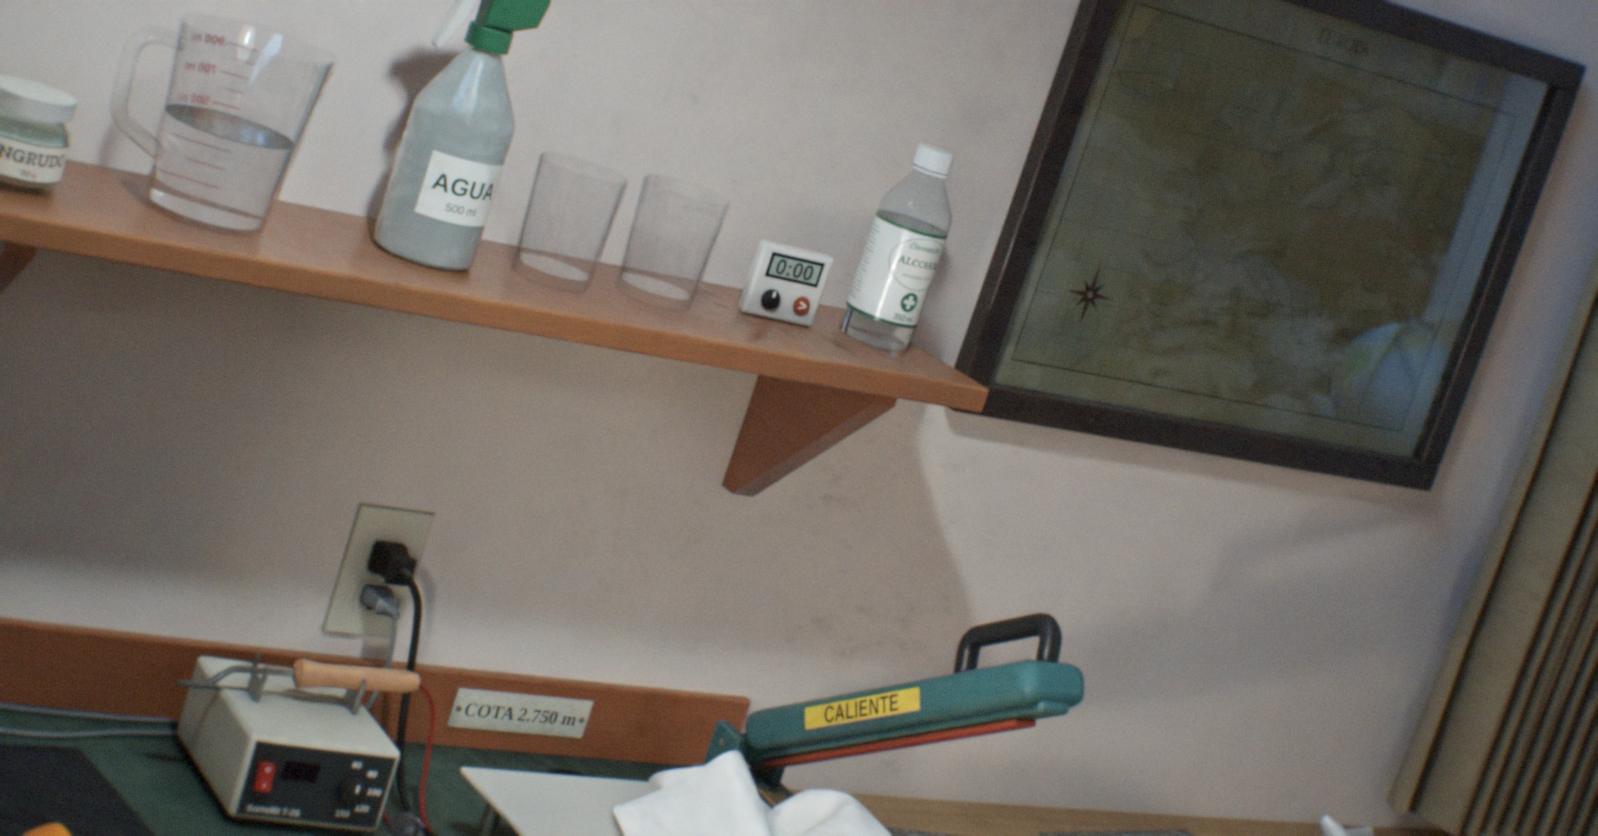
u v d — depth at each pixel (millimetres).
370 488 2506
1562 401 3176
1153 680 3063
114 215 2139
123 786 2299
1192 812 3162
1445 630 3279
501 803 2356
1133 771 3093
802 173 2628
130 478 2386
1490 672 3218
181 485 2412
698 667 2750
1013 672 2286
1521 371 3202
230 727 2313
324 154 2382
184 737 2392
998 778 2995
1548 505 3181
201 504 2427
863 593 2823
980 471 2847
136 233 2109
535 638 2644
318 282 2189
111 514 2387
